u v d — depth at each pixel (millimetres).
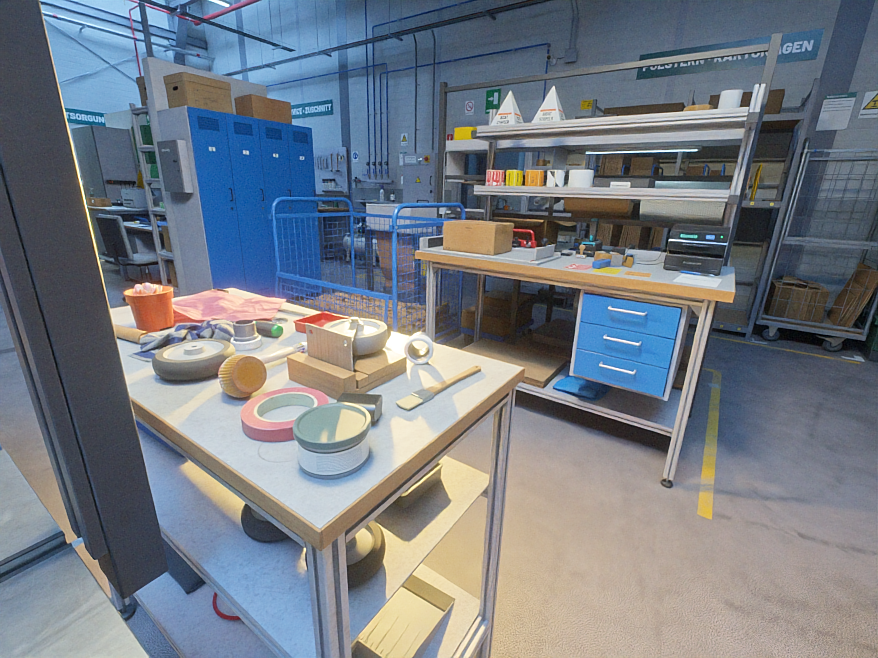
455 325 2865
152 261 4303
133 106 3702
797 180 3308
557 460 1949
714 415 2399
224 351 696
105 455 470
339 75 6741
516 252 2194
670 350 1650
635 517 1615
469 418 605
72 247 411
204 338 817
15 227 375
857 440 2189
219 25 5709
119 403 471
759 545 1501
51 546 486
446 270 6445
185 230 3647
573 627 1196
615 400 2109
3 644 374
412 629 897
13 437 2000
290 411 588
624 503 1687
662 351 1668
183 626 892
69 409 435
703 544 1498
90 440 455
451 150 2823
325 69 6885
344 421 477
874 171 3601
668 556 1443
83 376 438
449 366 757
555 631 1183
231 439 519
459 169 3077
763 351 3454
